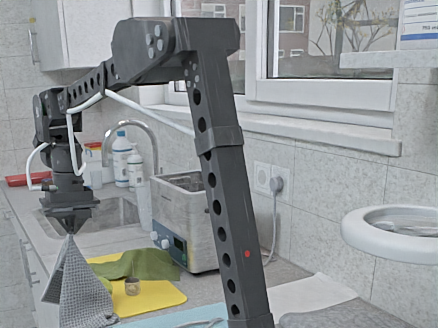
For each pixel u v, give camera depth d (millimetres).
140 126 1762
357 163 1000
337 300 1071
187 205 1151
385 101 1003
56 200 898
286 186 1246
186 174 1381
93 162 2252
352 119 1131
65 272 967
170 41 434
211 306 1066
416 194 880
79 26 1871
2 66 2341
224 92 458
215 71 452
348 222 559
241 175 474
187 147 1733
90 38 1904
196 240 1185
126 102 602
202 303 1096
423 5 639
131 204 1964
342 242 1097
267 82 1365
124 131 2151
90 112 2598
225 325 986
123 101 606
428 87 804
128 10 1919
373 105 1036
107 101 2481
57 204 898
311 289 1129
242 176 475
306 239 1218
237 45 461
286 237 1296
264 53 1391
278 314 1025
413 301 942
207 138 462
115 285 1201
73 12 1842
